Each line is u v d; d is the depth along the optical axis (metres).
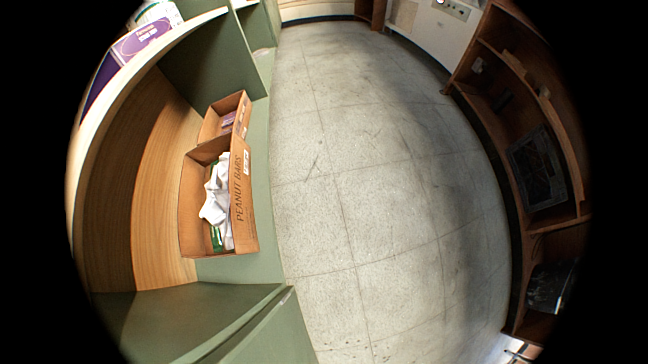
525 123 0.298
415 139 0.530
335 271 0.413
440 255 0.403
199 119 0.418
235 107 0.444
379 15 0.767
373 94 0.609
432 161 0.501
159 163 0.237
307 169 0.507
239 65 0.311
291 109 0.594
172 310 0.089
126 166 0.120
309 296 0.392
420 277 0.389
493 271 0.347
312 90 0.628
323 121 0.564
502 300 0.279
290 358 0.145
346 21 1.125
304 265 0.421
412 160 0.504
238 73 0.337
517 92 0.262
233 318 0.121
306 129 0.556
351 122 0.558
